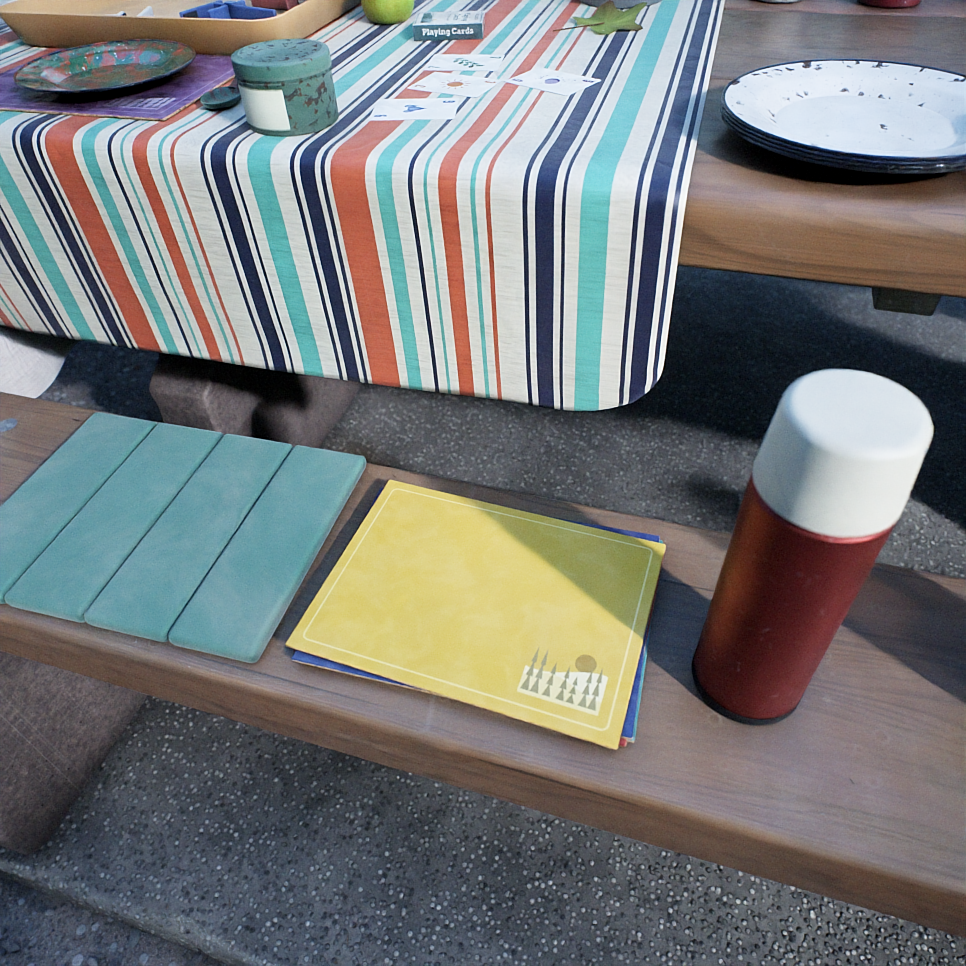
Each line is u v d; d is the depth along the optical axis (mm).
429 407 1703
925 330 1854
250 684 642
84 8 1091
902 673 626
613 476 1520
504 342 756
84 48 899
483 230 675
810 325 1888
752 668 544
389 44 943
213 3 1014
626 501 1468
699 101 749
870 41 882
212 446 844
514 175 640
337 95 805
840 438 398
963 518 1406
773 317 1920
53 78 850
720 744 587
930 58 828
